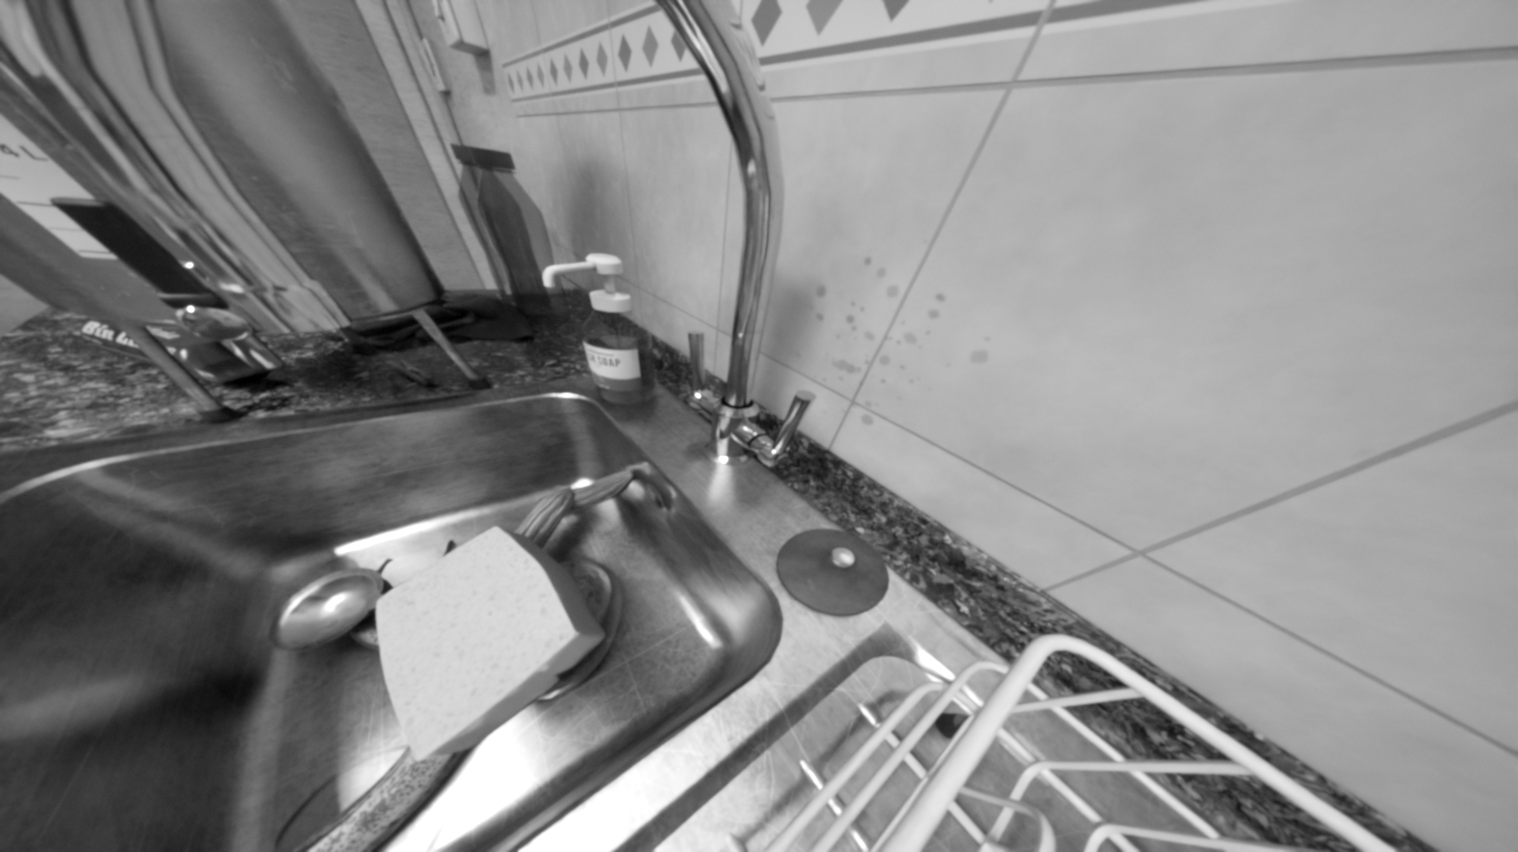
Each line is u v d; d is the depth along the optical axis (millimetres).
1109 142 131
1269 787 178
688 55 254
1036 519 211
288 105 215
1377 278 105
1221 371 134
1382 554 125
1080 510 191
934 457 246
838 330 260
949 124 163
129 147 88
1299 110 103
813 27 187
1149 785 134
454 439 391
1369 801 155
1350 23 93
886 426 265
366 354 438
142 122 87
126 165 89
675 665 349
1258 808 185
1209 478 149
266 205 222
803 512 314
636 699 322
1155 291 138
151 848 201
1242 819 180
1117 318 149
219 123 196
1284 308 118
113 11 77
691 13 124
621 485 403
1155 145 123
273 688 292
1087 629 213
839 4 174
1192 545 162
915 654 226
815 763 178
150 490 282
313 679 302
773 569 261
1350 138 99
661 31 263
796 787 169
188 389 289
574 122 417
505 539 319
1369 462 119
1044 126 141
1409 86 91
